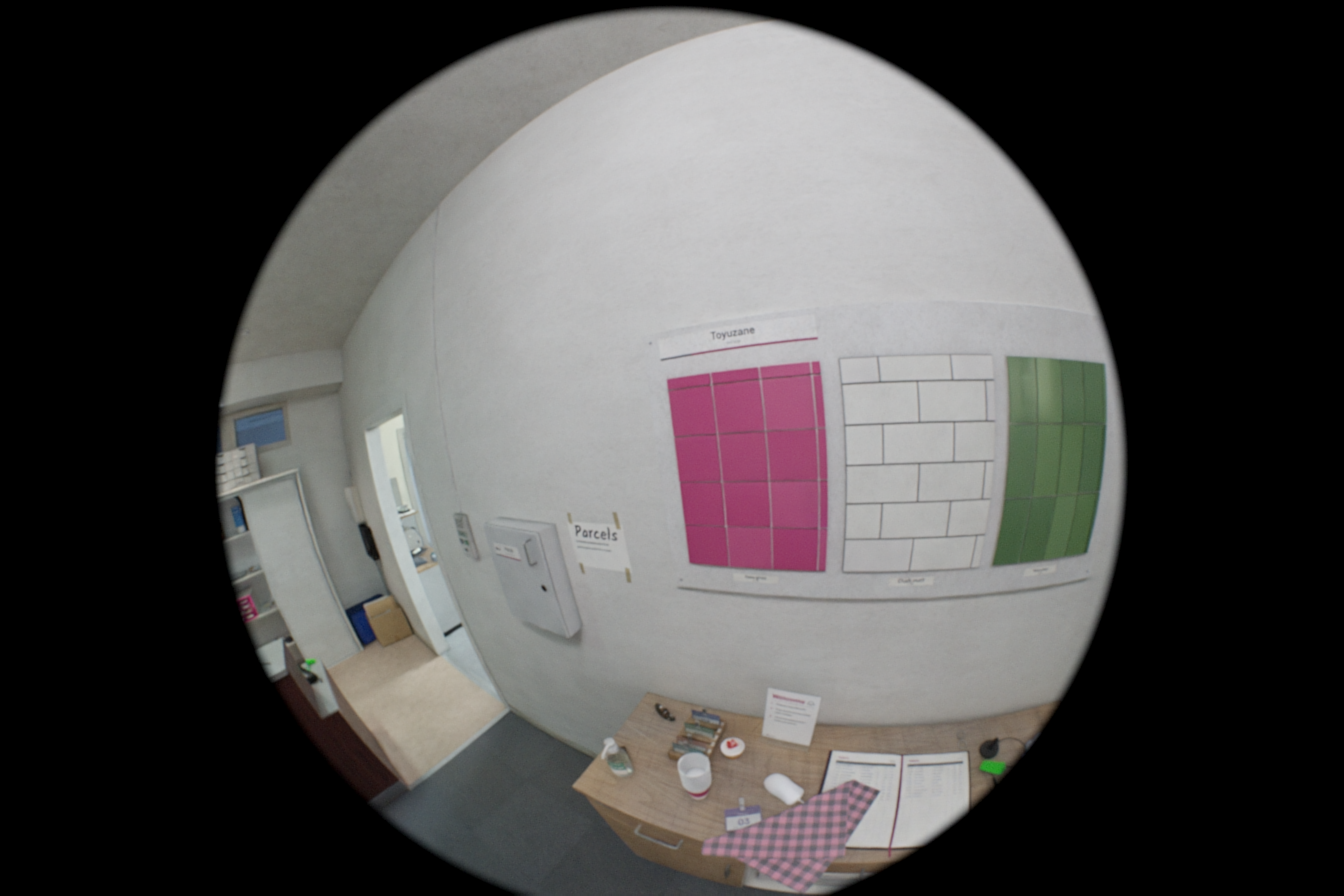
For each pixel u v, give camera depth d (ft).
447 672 6.904
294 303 3.478
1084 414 1.038
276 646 2.231
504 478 3.613
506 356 3.190
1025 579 1.456
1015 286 1.194
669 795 1.987
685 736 2.570
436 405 4.088
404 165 2.201
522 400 3.203
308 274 3.028
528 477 3.405
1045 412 1.230
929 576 1.848
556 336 2.840
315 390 6.714
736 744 2.365
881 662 2.167
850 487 1.988
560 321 2.786
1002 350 1.337
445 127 1.927
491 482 3.760
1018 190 0.885
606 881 2.150
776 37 1.159
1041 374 1.197
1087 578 1.134
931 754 1.616
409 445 4.773
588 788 2.063
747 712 2.890
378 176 2.108
